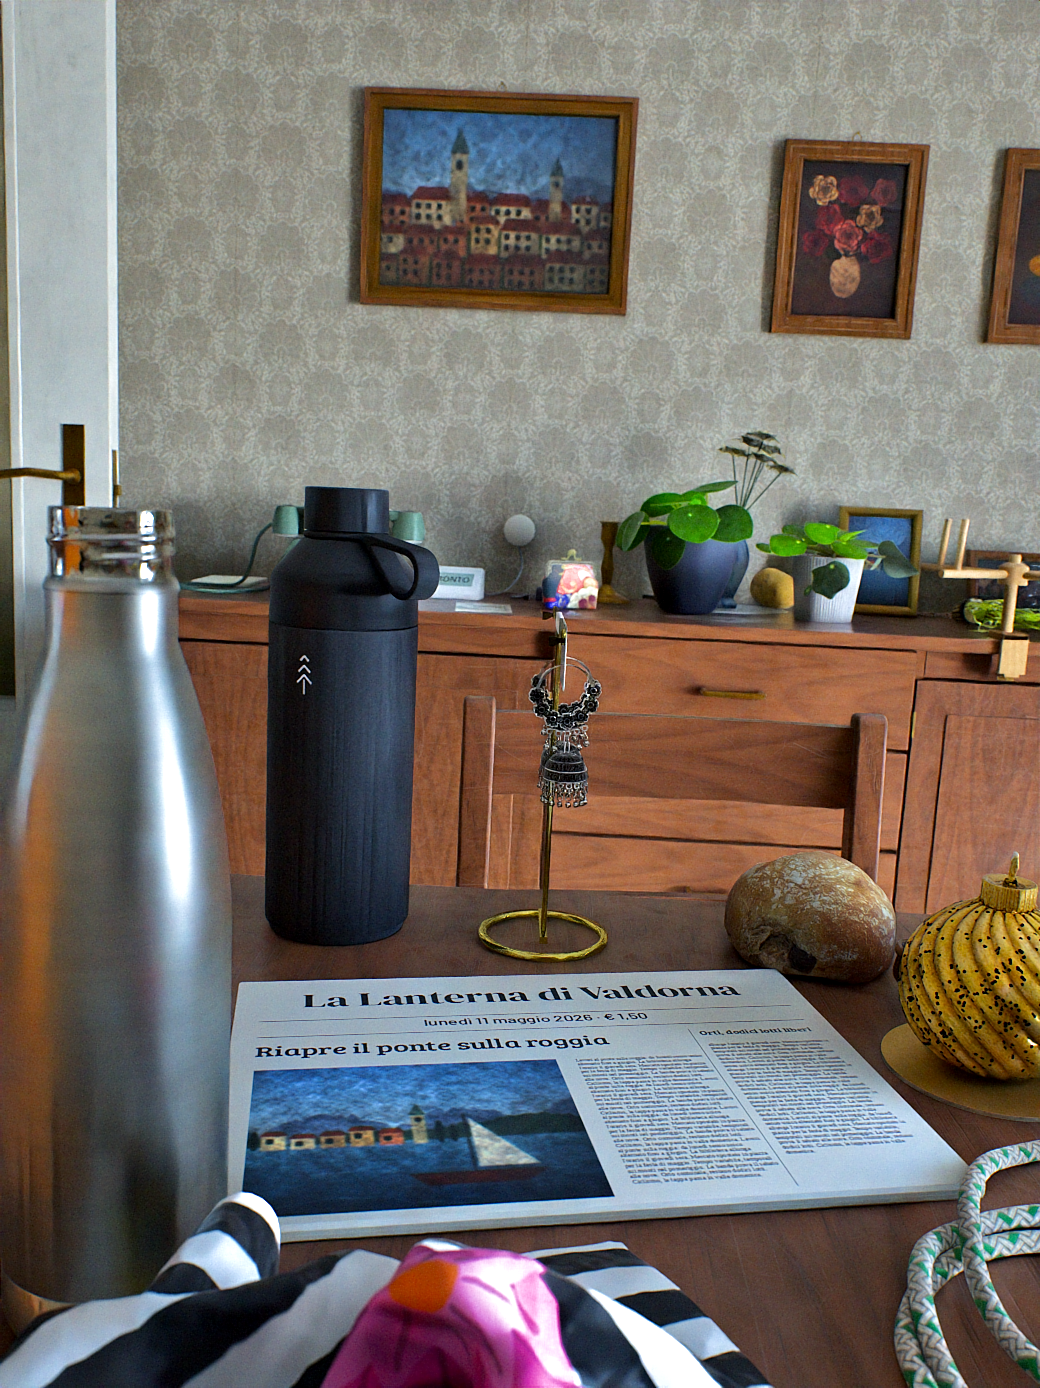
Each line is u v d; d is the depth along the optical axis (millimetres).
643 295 2187
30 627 2092
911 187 2125
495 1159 459
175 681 339
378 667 663
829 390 2202
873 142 2111
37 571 2075
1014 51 2099
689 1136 483
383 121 2140
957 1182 459
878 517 2151
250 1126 474
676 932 736
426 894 783
